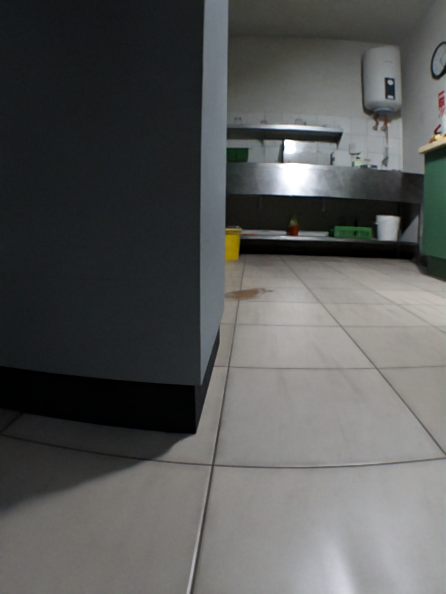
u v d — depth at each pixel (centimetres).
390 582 24.5
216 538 30.2
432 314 119.4
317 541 29.4
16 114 41.3
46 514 31.2
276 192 322.1
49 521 30.4
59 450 42.8
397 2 265.1
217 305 69.3
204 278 48.1
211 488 37.9
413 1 262.3
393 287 176.6
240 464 42.6
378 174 311.8
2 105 41.1
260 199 352.4
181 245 43.4
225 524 32.2
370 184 314.2
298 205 382.2
